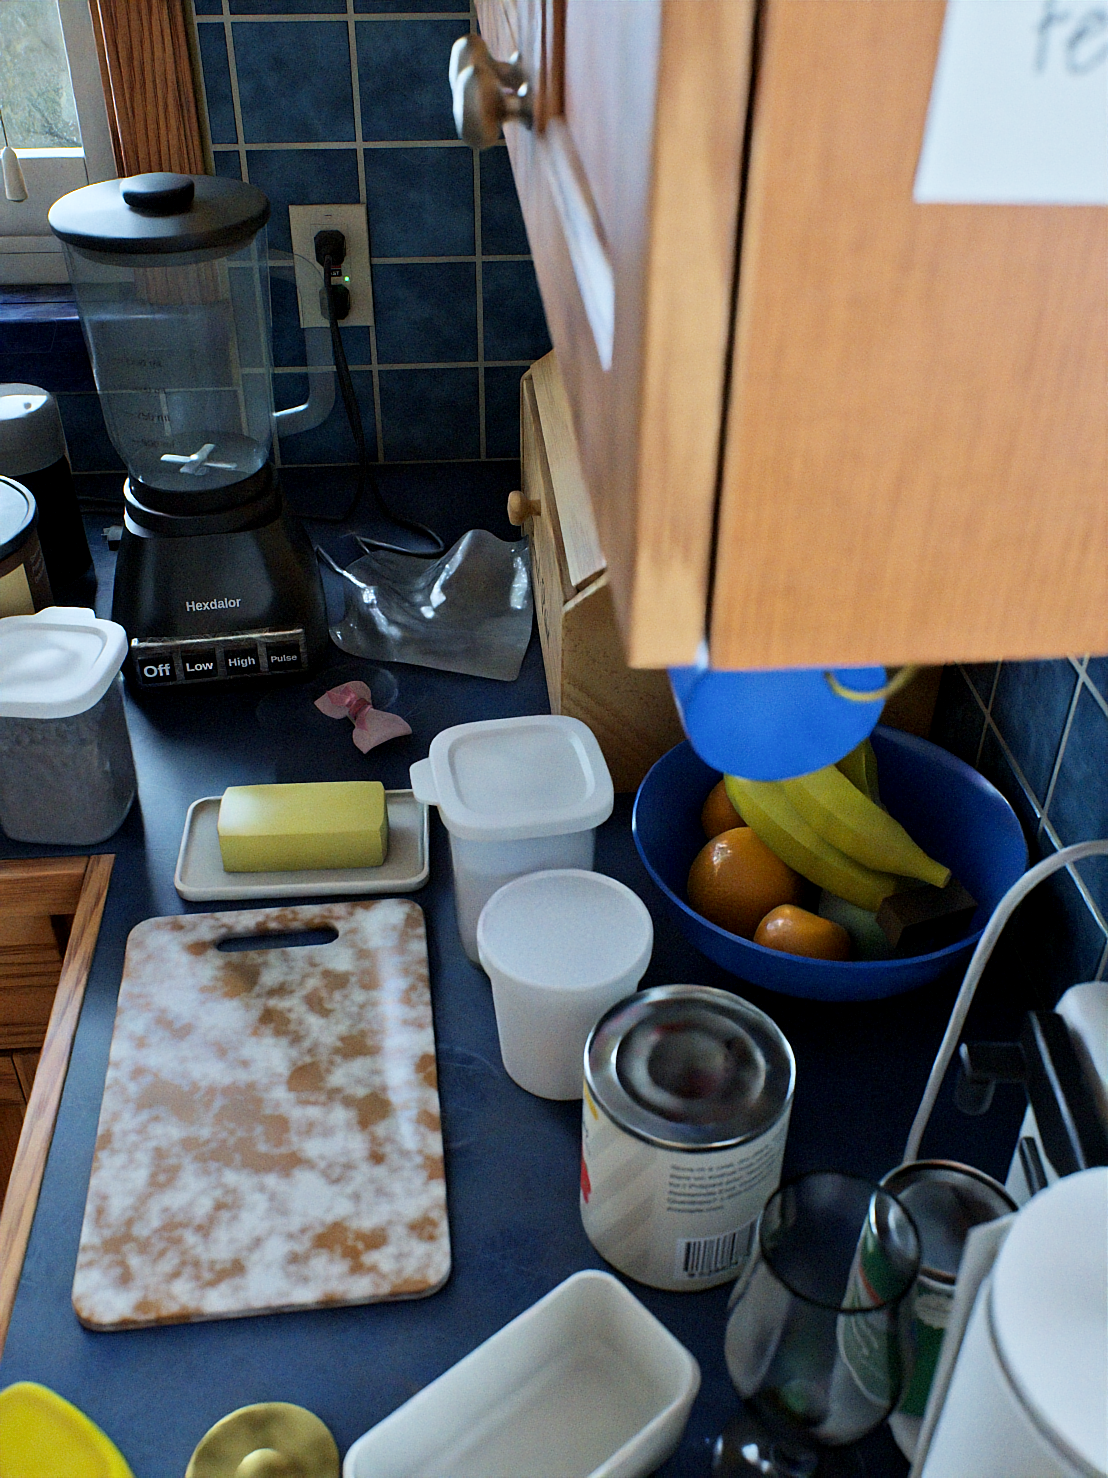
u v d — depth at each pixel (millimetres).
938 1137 822
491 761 889
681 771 961
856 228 308
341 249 1329
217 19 1239
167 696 1163
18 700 933
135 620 1116
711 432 335
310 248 1354
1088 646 378
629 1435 661
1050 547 359
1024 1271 423
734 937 817
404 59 1269
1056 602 369
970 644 374
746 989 912
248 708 1151
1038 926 900
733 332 324
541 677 1188
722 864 891
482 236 1366
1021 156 301
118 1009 884
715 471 352
